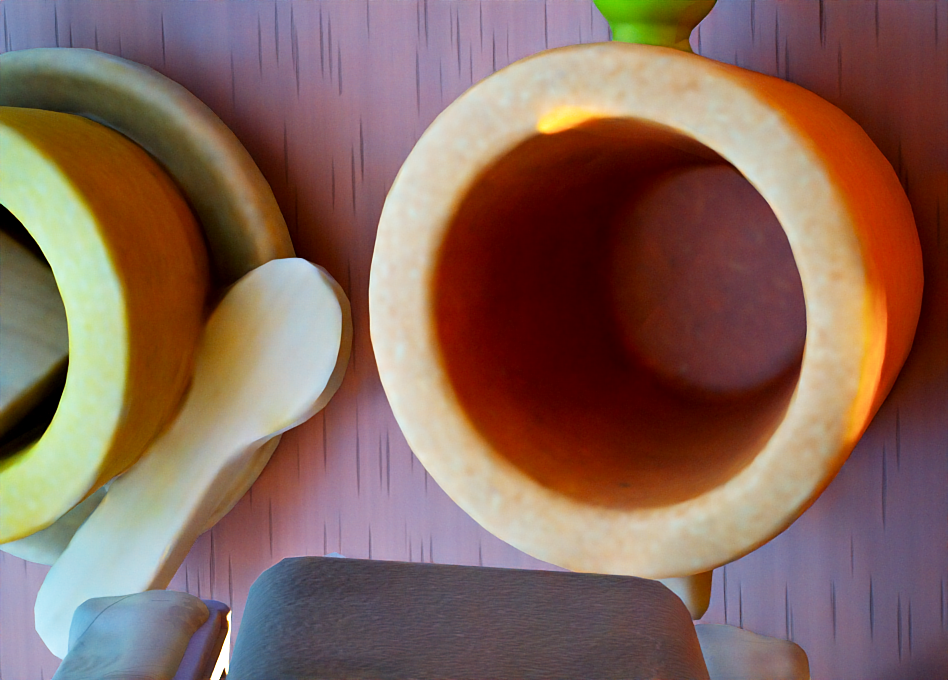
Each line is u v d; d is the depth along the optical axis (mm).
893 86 317
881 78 317
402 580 141
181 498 344
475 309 306
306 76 348
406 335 302
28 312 340
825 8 319
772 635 333
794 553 331
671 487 299
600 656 131
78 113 352
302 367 335
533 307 314
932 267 318
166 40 356
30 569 377
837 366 283
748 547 290
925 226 318
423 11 340
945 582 323
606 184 315
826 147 285
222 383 340
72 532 360
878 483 325
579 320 320
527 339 313
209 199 345
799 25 320
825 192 280
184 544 347
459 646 131
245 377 339
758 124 282
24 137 323
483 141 295
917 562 324
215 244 347
